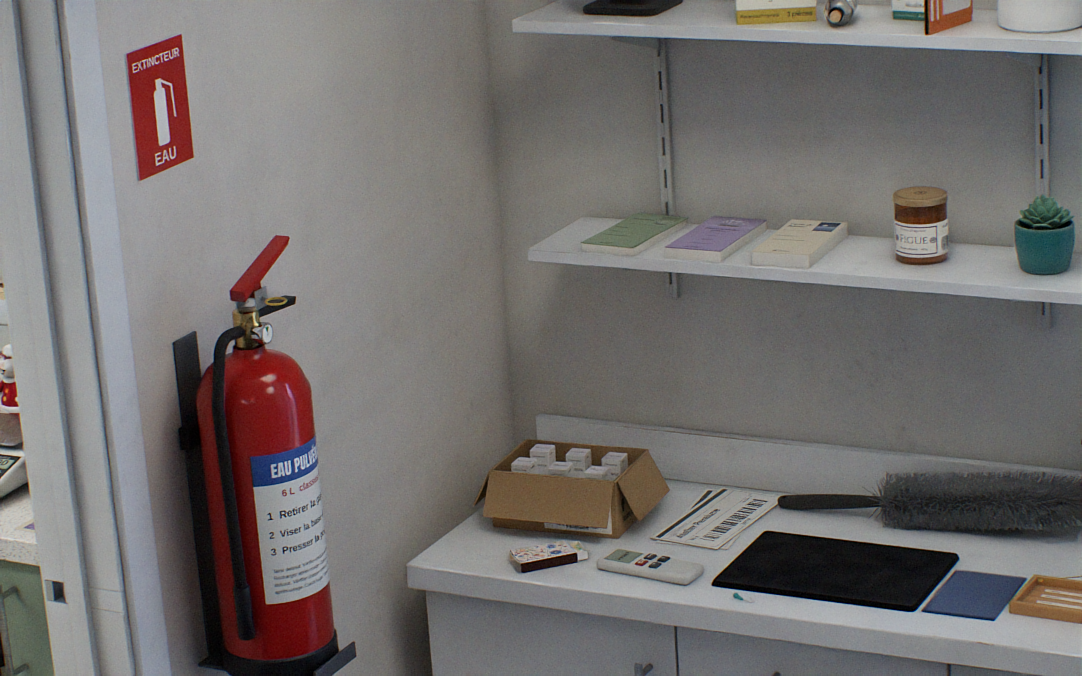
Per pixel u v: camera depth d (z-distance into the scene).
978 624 3.491
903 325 3.851
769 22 3.629
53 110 3.110
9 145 3.157
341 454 3.741
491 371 4.128
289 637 3.366
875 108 3.770
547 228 4.078
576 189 4.034
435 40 3.884
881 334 3.871
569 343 4.121
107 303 3.194
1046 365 3.765
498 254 4.117
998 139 3.698
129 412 3.253
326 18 3.610
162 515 3.355
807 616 3.557
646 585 3.696
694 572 3.694
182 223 3.343
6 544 3.890
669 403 4.071
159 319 3.315
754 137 3.872
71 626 3.328
